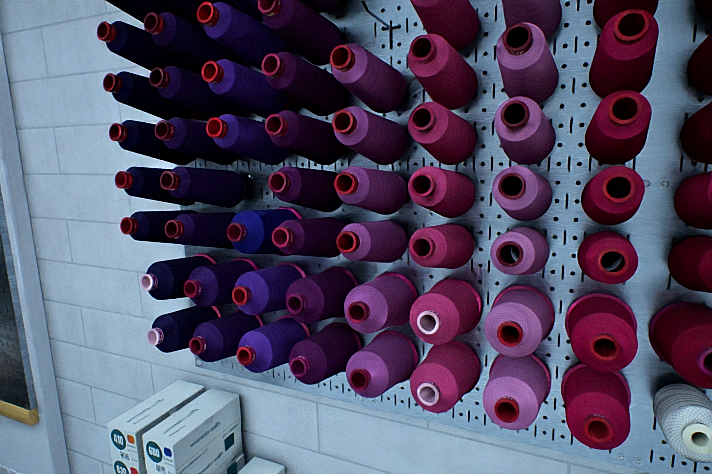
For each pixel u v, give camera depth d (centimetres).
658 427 66.6
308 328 89.3
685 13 57.0
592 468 73.8
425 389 67.5
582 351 56.8
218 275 82.1
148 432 88.9
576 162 64.9
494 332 60.8
